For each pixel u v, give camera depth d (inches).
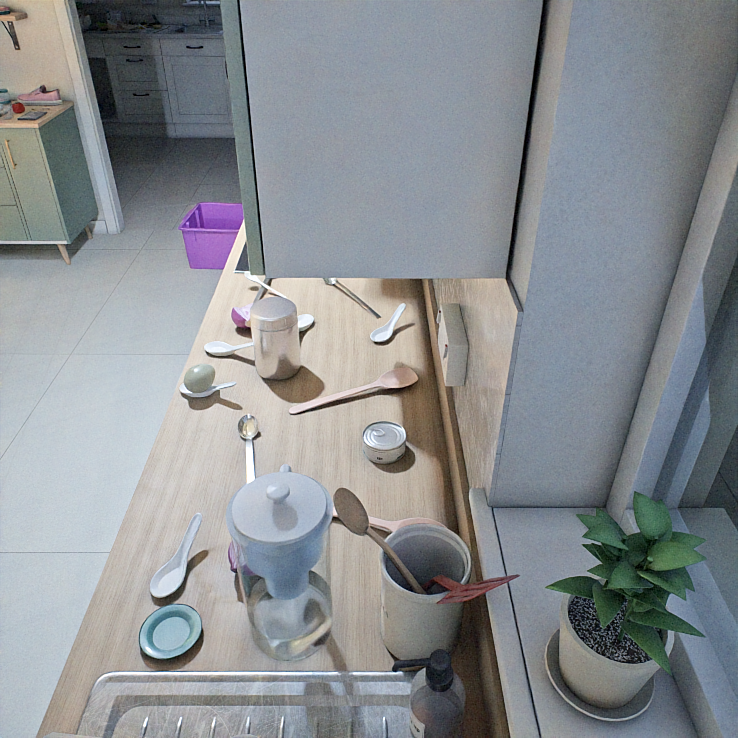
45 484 96.61
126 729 33.51
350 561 42.07
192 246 151.66
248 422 52.63
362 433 52.42
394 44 25.99
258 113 27.47
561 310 29.35
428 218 30.16
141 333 131.33
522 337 30.16
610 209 26.65
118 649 36.97
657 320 29.67
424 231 30.52
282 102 27.23
